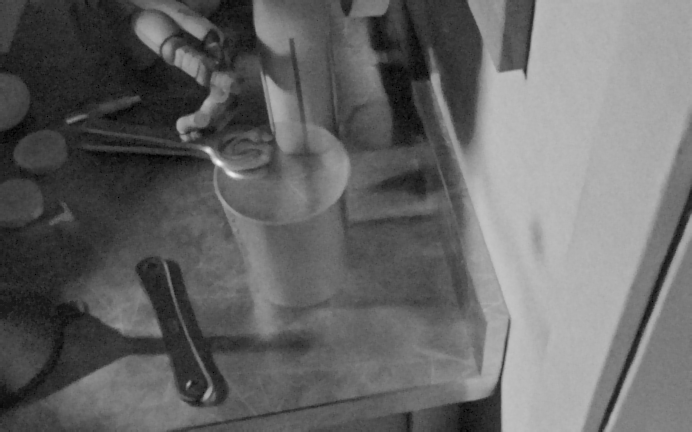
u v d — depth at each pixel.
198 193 0.791
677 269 0.309
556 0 0.390
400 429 0.810
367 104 0.849
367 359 0.671
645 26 0.273
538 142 0.457
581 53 0.369
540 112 0.444
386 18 0.840
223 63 0.687
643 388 0.383
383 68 0.880
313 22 0.698
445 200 0.675
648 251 0.307
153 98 0.876
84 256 0.754
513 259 0.558
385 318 0.693
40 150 0.820
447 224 0.684
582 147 0.388
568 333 0.417
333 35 0.919
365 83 0.868
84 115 0.845
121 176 0.811
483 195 0.617
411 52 0.773
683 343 0.355
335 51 0.902
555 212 0.447
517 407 0.620
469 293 0.637
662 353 0.359
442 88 0.706
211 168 0.810
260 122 0.844
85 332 0.704
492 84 0.536
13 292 0.693
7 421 0.658
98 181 0.809
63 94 0.890
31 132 0.858
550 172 0.444
